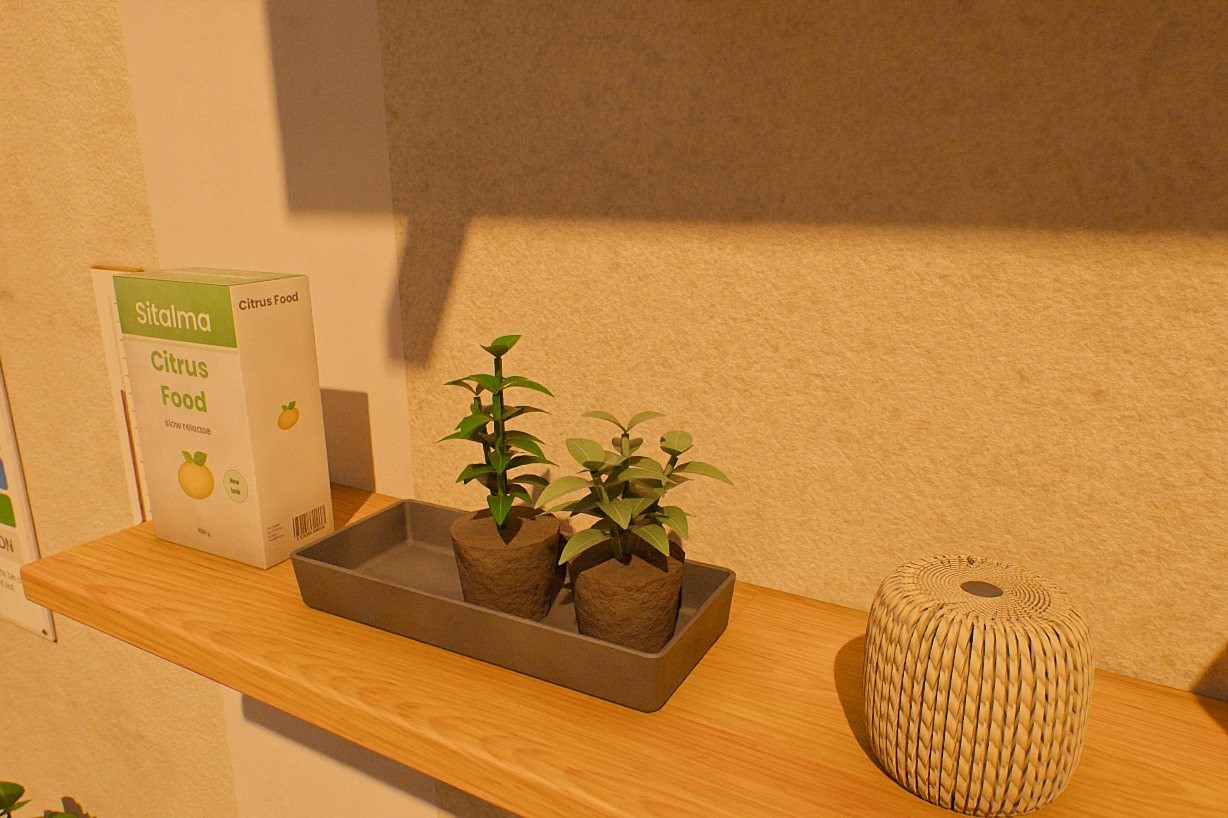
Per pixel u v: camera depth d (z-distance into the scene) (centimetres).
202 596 46.3
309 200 57.9
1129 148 34.2
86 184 70.3
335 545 46.7
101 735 92.7
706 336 45.4
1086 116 34.7
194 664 42.8
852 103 39.0
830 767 32.7
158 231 67.0
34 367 81.5
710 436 46.7
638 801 31.0
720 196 43.2
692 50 42.2
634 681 35.5
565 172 47.4
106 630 46.5
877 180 39.2
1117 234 35.1
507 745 34.1
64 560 50.8
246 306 45.8
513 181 49.3
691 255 44.7
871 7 37.7
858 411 42.2
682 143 43.5
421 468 58.6
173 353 48.2
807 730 34.9
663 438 39.1
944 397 40.0
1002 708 28.2
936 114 37.4
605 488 37.9
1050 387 37.6
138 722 87.8
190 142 62.6
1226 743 34.1
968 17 35.9
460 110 50.0
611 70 44.6
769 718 35.6
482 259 51.7
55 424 82.1
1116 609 38.4
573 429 51.3
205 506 50.3
